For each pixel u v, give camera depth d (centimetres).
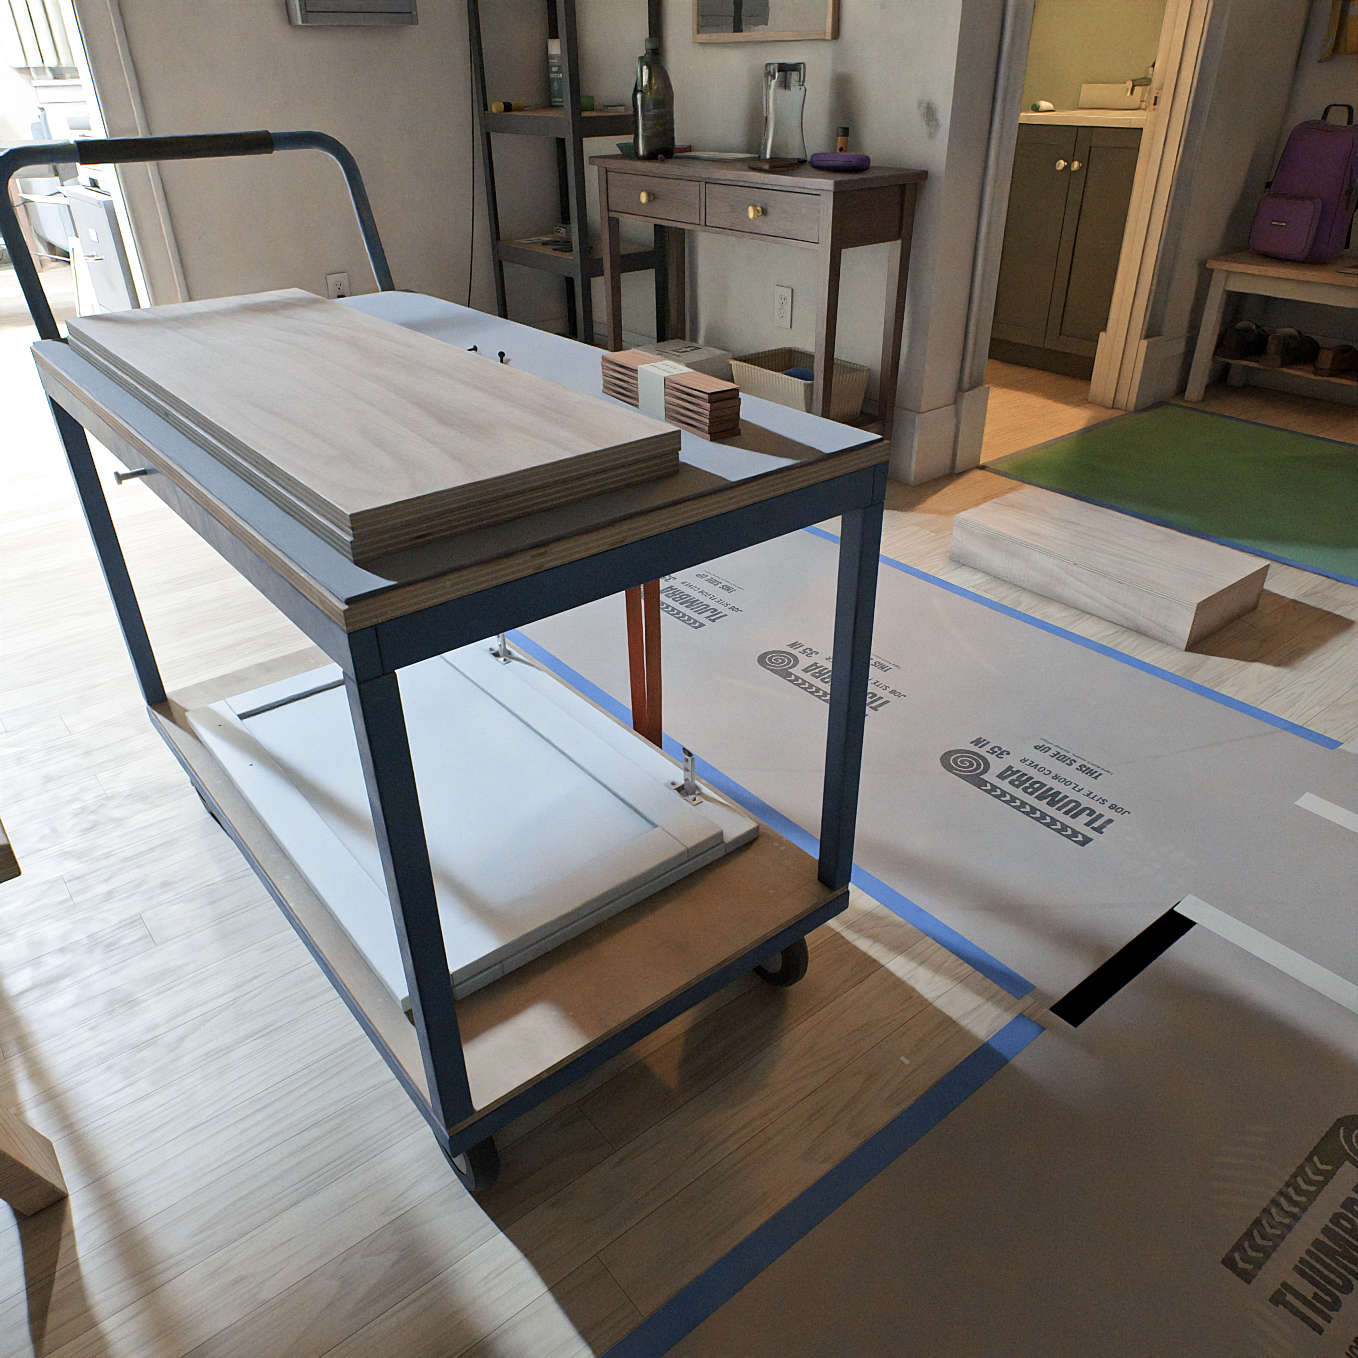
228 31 298.1
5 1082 127.2
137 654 159.1
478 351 129.5
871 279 287.1
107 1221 111.8
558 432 88.8
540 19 351.6
